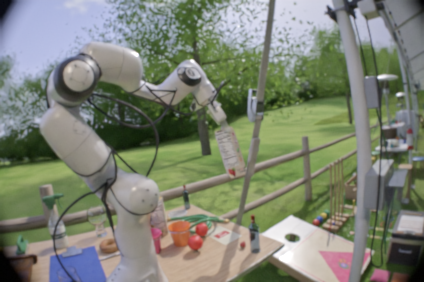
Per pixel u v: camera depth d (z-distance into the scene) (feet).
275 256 4.770
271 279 4.715
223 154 2.598
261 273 5.040
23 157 53.514
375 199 1.654
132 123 86.630
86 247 2.669
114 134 74.611
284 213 8.678
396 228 4.003
